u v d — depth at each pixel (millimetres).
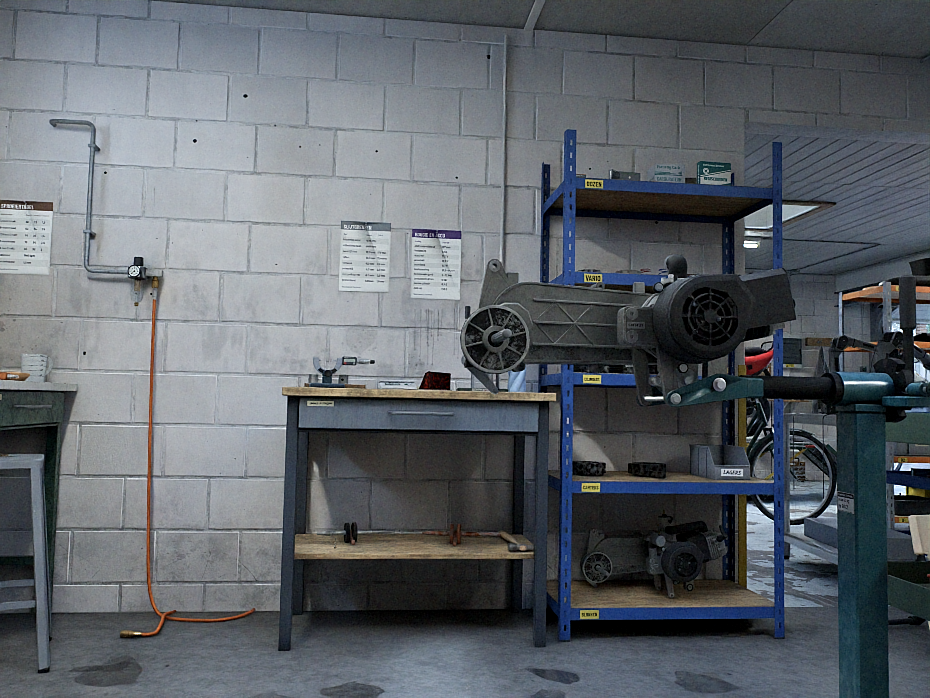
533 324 1431
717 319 1272
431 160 3396
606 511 3385
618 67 3520
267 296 3279
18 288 3168
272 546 3218
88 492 3149
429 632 2955
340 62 3378
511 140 3448
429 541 3061
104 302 3203
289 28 3366
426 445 3315
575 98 3493
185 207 3265
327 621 3072
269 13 3356
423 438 3316
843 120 3629
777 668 2632
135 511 3165
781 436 3020
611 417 3414
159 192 3256
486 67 3450
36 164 3206
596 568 3134
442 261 3367
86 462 3156
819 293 9761
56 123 3227
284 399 3261
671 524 3414
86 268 3147
